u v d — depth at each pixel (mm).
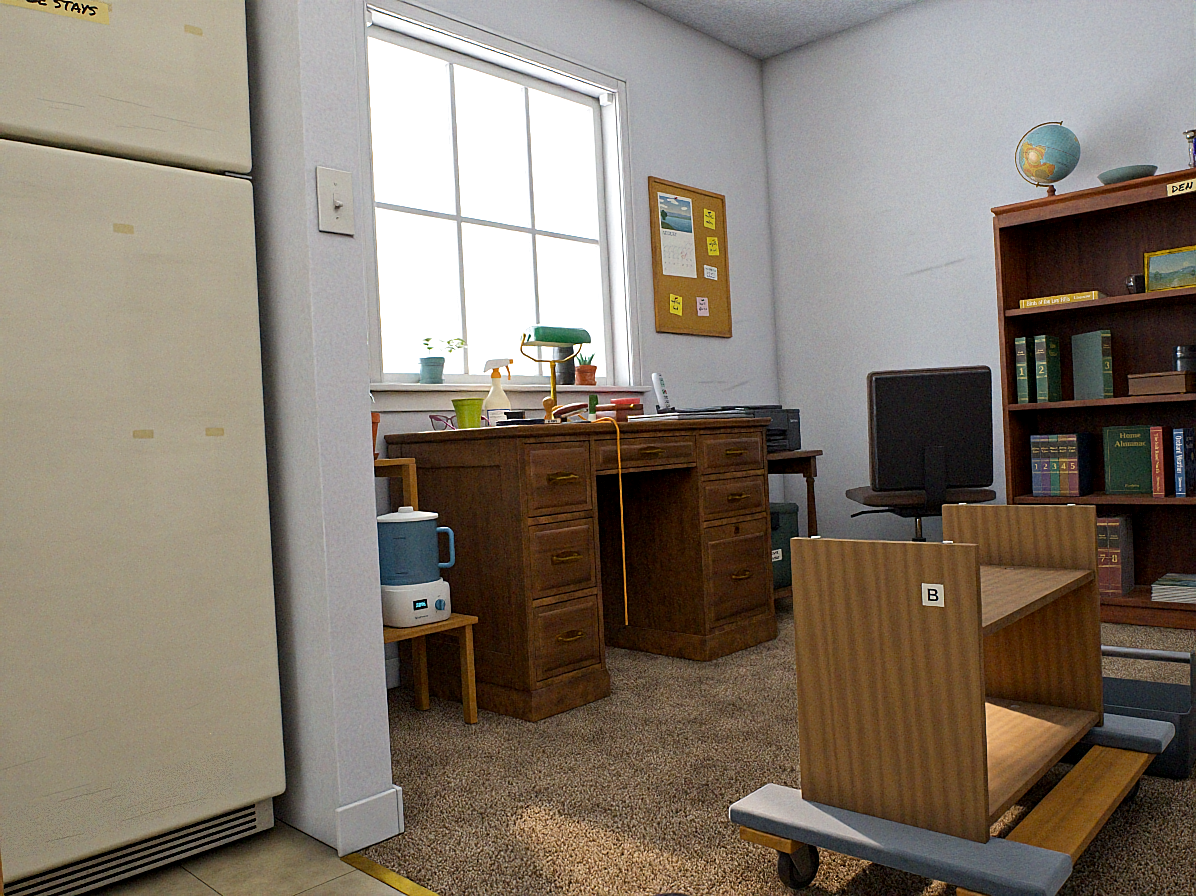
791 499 4277
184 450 1543
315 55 1607
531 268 3309
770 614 3121
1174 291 2895
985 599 1417
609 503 3116
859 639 1321
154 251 1515
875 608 1302
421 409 2822
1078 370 3249
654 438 2709
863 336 3991
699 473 2858
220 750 1570
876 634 1303
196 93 1572
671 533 2936
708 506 2884
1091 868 1407
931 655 1249
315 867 1553
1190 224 3102
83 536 1424
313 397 1599
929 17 3721
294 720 1700
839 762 1350
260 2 1677
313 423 1603
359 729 1633
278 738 1648
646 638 3017
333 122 1630
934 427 3195
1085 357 3206
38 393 1383
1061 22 3376
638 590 3043
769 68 4254
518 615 2345
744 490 3024
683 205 3796
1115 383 3289
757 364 4176
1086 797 1403
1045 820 1332
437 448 2549
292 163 1617
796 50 4152
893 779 1294
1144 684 1936
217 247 1593
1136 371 3239
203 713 1551
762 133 4267
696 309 3839
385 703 1674
